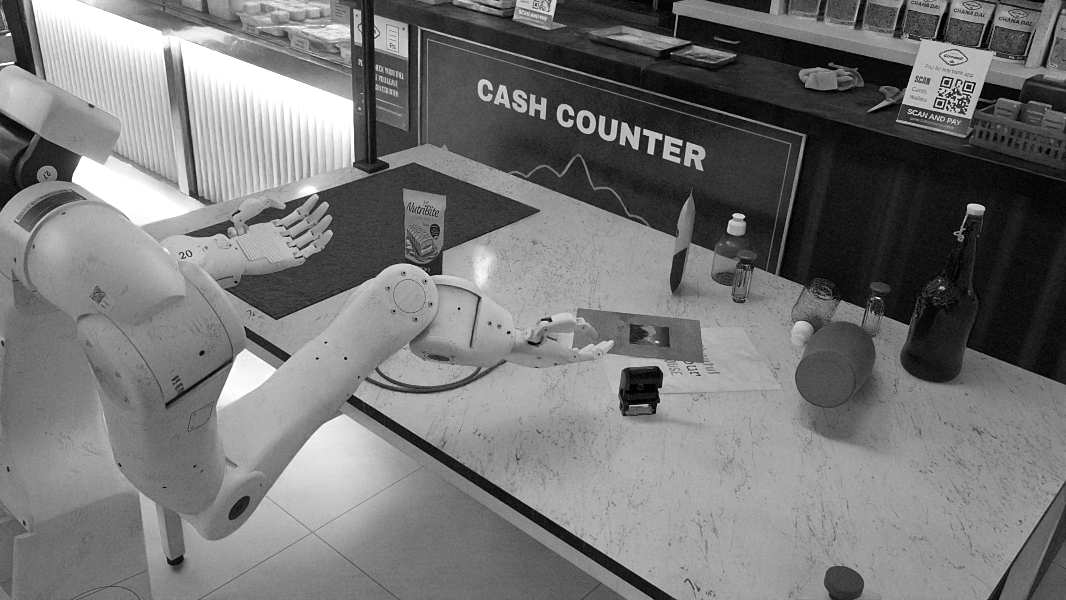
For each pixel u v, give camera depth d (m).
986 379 1.550
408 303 1.131
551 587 2.206
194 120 3.650
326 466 2.541
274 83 3.218
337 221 1.935
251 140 3.424
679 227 1.666
